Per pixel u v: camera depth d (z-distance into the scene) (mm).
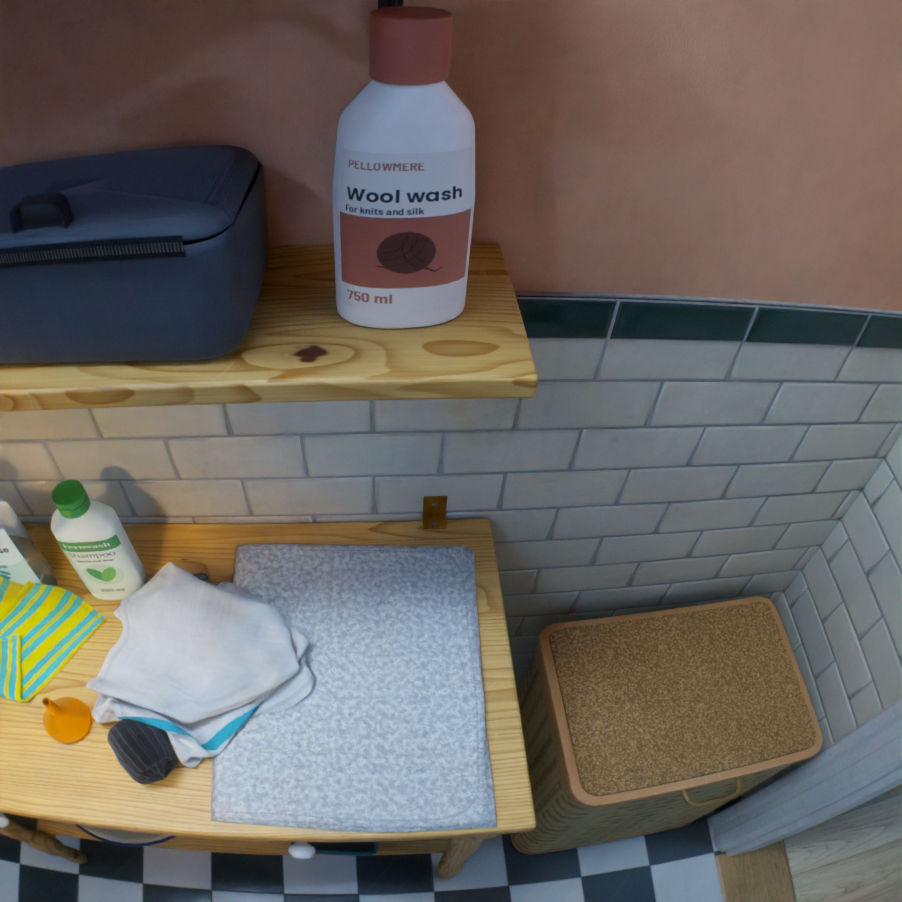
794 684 1000
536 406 778
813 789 991
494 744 705
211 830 611
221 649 723
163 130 511
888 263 662
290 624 772
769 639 1060
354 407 758
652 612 1102
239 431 770
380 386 492
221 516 886
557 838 1150
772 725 951
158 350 474
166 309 447
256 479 836
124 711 635
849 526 998
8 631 740
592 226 620
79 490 667
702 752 923
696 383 771
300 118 520
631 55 494
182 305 446
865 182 585
